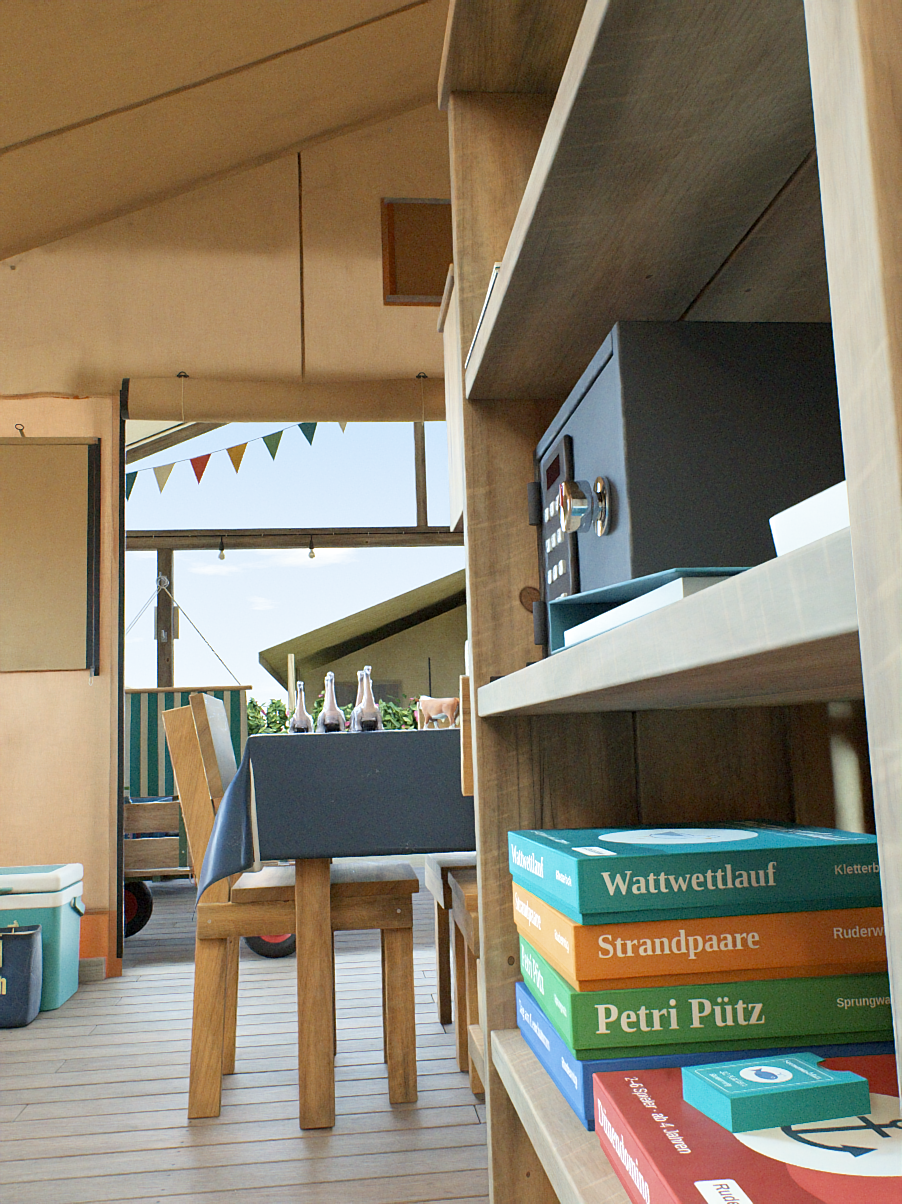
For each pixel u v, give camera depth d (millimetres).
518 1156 1034
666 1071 741
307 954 2111
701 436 773
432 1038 2686
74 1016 3053
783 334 791
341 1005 3064
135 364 3874
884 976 798
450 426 1270
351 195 4055
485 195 1167
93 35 2992
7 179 3420
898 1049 262
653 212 743
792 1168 569
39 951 3019
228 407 3762
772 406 782
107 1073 2491
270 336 3949
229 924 2196
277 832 2069
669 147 661
